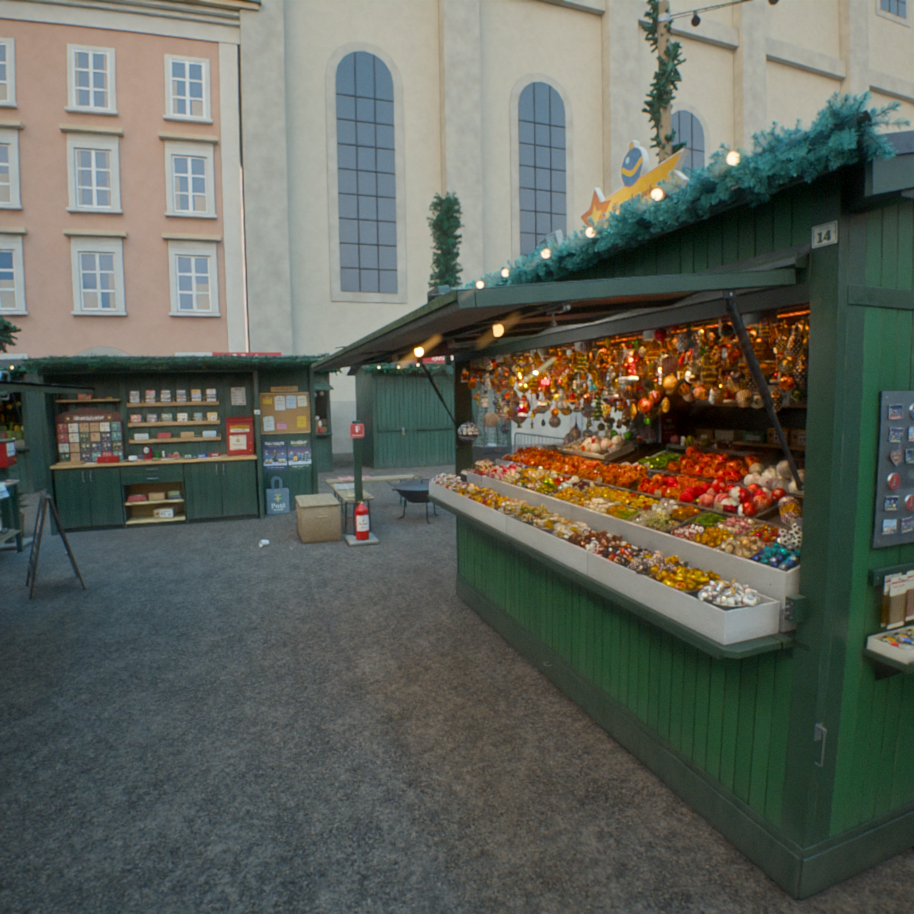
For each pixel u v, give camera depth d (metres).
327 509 7.110
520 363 3.854
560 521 3.148
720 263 2.140
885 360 1.801
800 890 1.894
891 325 1.797
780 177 1.657
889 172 1.488
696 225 2.241
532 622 3.785
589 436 4.516
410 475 9.498
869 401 1.789
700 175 1.922
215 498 8.327
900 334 1.816
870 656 1.857
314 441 9.182
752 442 4.858
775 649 1.888
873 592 1.879
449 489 4.494
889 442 1.816
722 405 5.095
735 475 2.853
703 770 2.340
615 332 2.778
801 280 1.818
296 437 9.133
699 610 1.984
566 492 3.479
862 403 1.779
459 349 4.324
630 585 2.353
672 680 2.511
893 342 1.807
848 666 1.870
